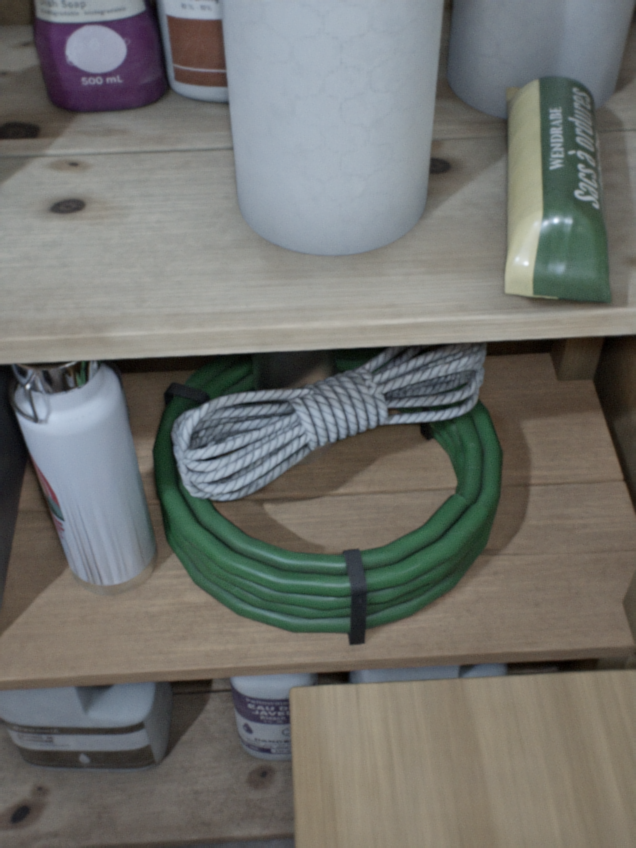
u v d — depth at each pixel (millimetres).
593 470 926
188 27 632
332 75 489
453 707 629
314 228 557
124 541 799
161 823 1083
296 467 934
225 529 791
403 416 834
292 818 1085
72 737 1050
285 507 904
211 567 796
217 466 763
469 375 862
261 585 770
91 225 592
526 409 976
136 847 1082
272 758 1117
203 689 1182
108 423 707
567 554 868
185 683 1187
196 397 876
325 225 555
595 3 598
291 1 465
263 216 570
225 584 804
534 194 525
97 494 746
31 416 686
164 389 1000
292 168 533
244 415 794
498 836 578
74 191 613
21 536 888
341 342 545
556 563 862
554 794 593
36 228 590
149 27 637
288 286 555
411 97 516
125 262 570
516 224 525
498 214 593
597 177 540
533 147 553
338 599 771
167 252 575
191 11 624
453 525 791
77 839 1074
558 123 559
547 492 911
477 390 859
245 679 998
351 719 625
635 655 824
